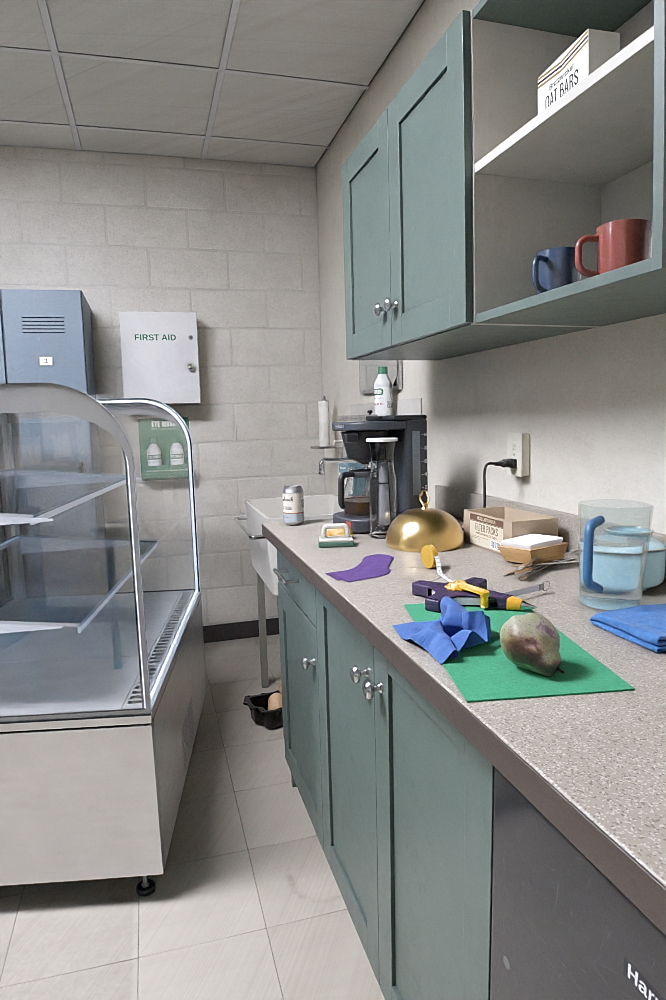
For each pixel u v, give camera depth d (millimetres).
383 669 1106
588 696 731
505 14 1179
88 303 3184
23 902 1618
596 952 554
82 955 1449
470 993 838
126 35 2165
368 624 1034
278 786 2134
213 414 3421
